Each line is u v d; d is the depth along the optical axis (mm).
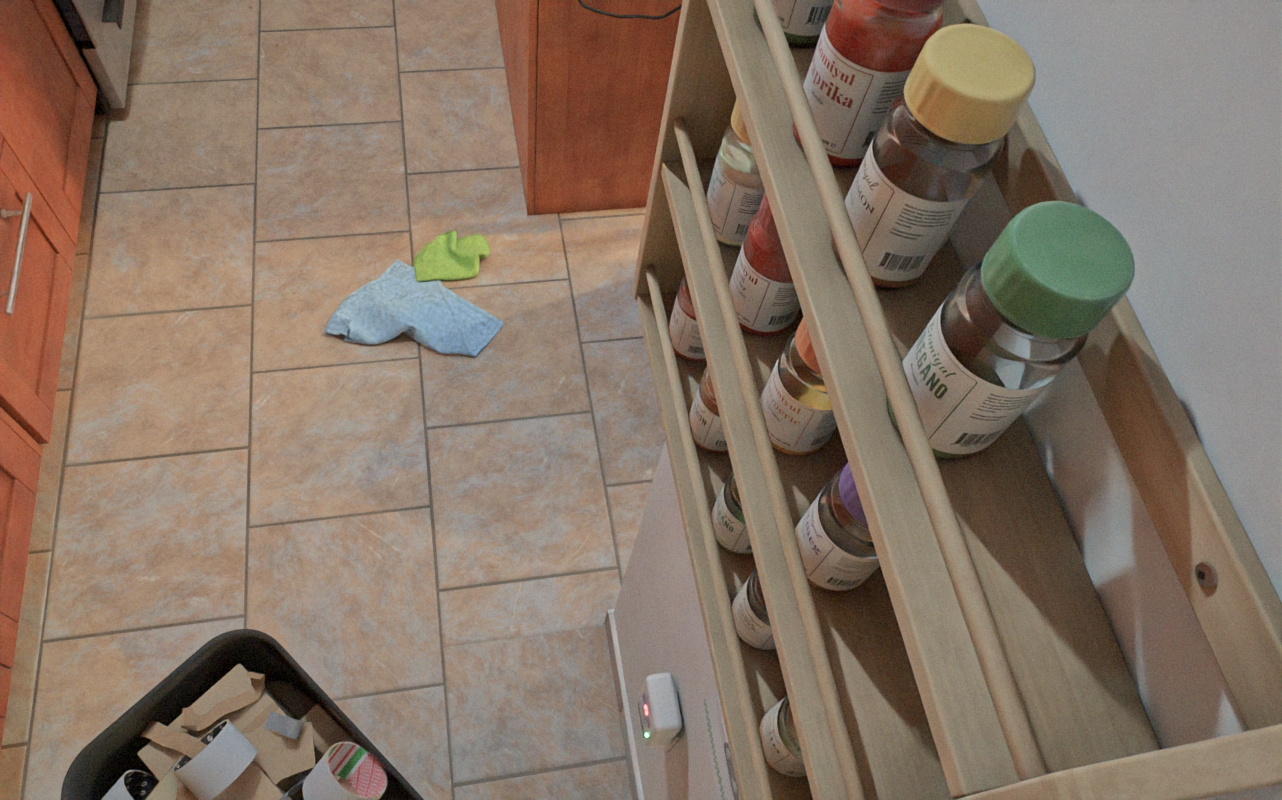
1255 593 254
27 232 1689
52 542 1708
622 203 2179
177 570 1701
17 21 1736
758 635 585
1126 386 295
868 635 471
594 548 1789
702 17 517
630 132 1981
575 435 1902
